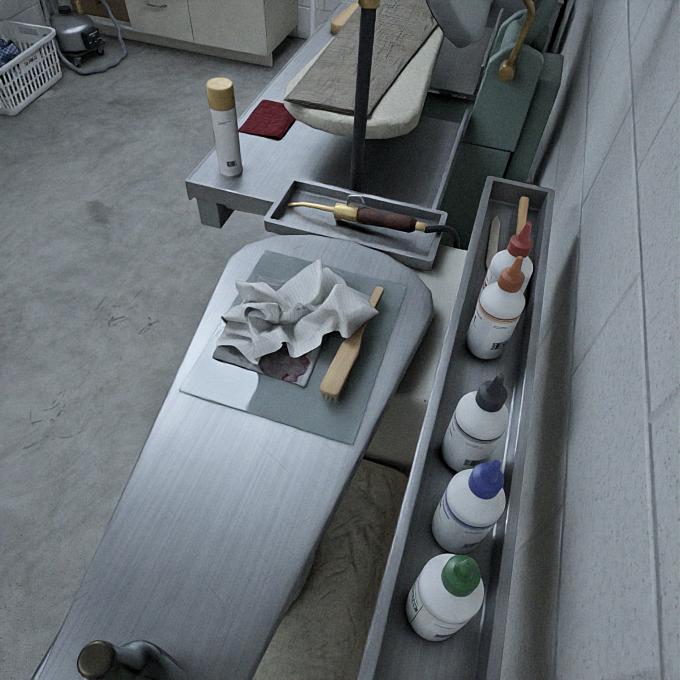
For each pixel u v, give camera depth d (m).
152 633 0.610
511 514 0.565
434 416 0.636
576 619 0.508
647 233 0.608
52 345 2.008
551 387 0.847
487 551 0.580
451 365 0.736
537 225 0.933
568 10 2.456
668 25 0.758
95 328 2.067
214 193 1.425
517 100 1.519
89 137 2.886
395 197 1.417
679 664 0.335
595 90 1.191
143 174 2.698
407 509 0.564
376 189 1.435
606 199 0.832
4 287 2.181
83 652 0.396
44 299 2.149
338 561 1.030
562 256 1.046
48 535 1.575
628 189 0.730
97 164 2.735
